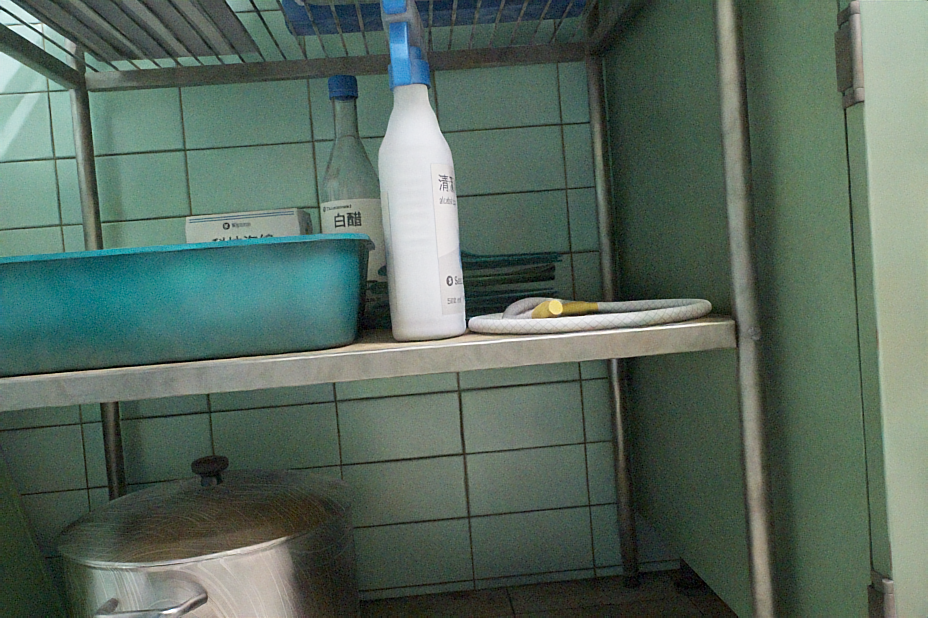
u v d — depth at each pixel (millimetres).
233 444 927
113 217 910
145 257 535
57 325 538
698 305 582
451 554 947
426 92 598
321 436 933
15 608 759
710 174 633
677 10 677
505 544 950
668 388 788
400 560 943
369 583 942
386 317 786
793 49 484
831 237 457
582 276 944
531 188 937
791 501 536
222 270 541
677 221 721
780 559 561
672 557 963
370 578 942
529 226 939
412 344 554
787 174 504
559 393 948
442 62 887
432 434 940
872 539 439
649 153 788
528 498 950
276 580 613
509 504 949
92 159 873
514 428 946
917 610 426
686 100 673
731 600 663
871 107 415
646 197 810
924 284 420
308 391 930
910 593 425
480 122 931
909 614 426
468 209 934
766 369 559
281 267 544
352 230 802
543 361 524
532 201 938
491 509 948
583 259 944
